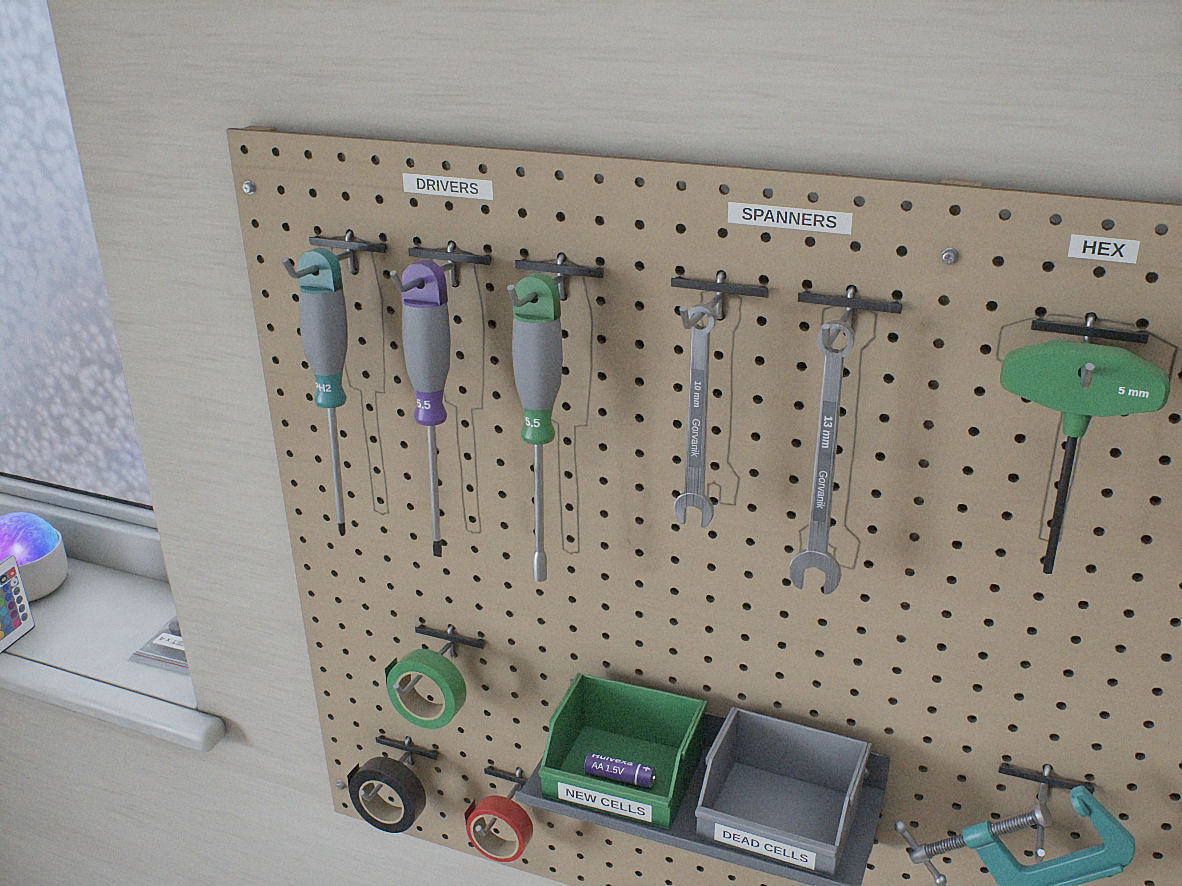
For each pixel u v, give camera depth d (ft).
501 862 3.247
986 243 2.022
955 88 2.002
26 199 3.805
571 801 2.590
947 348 2.130
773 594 2.510
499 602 2.822
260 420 2.967
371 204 2.469
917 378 2.177
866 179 2.053
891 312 2.121
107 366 3.997
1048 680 2.346
